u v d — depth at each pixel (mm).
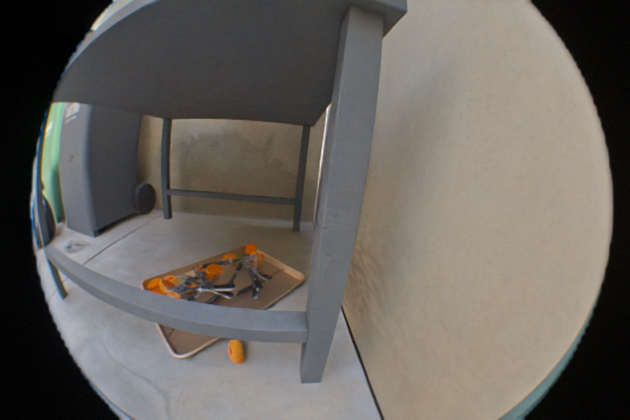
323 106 552
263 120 874
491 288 117
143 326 275
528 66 68
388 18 140
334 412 215
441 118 194
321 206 201
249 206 1114
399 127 293
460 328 138
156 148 907
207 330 203
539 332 57
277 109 639
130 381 132
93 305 225
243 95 481
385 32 167
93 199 467
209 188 1042
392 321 260
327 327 229
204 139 961
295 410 213
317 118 735
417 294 217
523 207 97
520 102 89
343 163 175
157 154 919
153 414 99
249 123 986
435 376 145
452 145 179
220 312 226
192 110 641
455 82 163
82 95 174
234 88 419
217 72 312
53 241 255
